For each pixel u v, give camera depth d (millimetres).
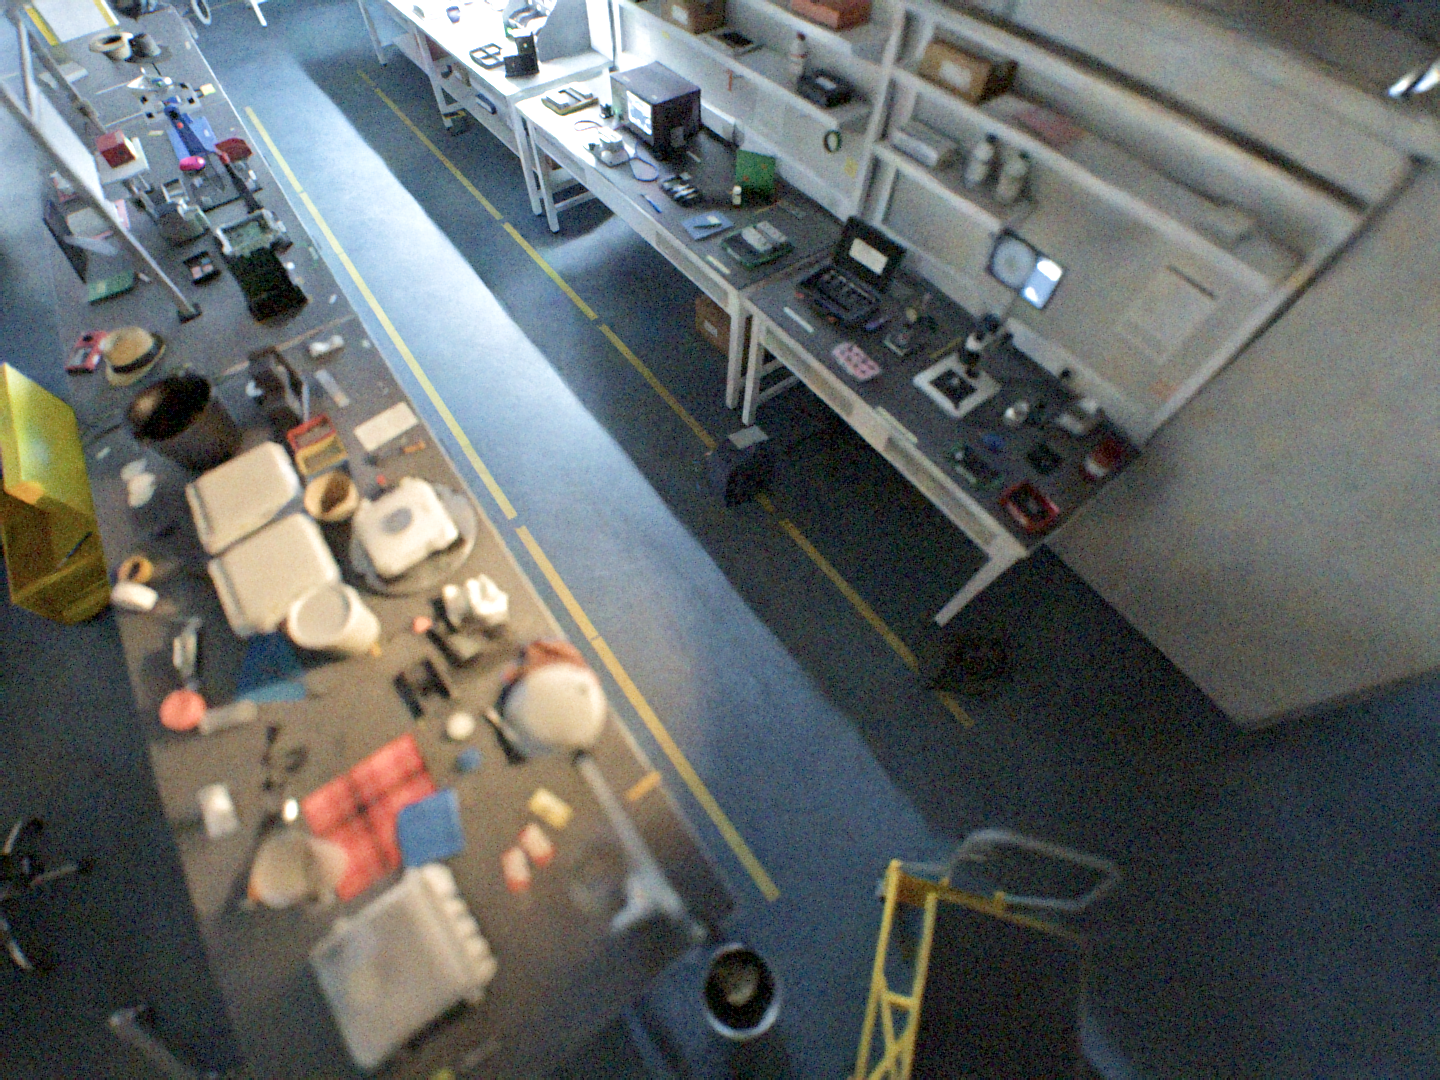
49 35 4060
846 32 2093
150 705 1693
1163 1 1474
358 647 1741
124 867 2209
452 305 3764
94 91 3649
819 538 2947
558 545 2925
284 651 1769
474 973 1322
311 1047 1307
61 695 2538
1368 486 1663
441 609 1851
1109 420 2238
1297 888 2176
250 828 1538
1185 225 1540
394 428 2198
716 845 2289
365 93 5202
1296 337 1635
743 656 2658
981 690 2554
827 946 2122
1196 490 2134
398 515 1872
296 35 5907
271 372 2076
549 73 3575
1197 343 1837
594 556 2897
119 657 2630
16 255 4136
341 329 2459
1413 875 2180
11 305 3852
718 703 2558
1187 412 2018
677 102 2981
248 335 2450
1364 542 1743
